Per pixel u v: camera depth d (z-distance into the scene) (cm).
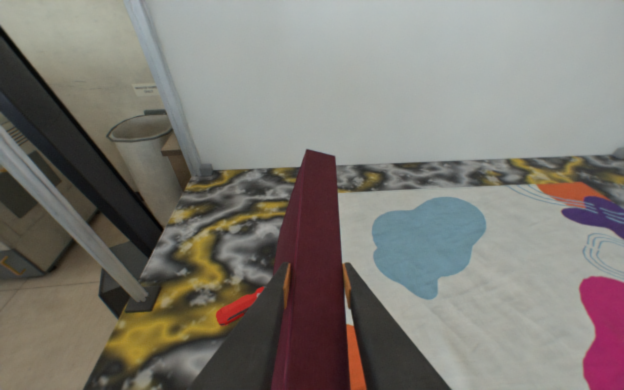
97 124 154.4
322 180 20.6
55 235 146.1
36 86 57.9
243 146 93.9
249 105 83.7
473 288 59.4
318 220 17.4
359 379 45.8
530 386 44.7
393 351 8.6
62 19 119.8
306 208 17.9
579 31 74.5
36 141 53.1
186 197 87.2
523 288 59.3
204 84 78.5
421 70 79.3
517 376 45.9
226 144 92.9
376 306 11.0
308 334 12.1
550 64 80.3
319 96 83.0
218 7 66.0
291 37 71.4
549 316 54.2
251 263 65.7
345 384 11.1
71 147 62.0
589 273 62.1
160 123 153.0
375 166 101.0
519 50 77.0
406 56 76.4
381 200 84.6
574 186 89.3
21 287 140.3
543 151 103.1
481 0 68.1
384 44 73.9
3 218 120.1
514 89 85.1
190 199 86.3
